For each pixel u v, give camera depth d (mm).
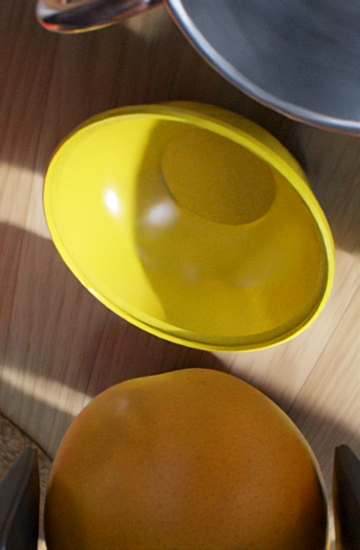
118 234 373
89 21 204
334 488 219
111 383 484
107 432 207
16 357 498
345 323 394
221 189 359
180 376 215
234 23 206
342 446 216
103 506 201
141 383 215
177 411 205
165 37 324
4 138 389
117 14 201
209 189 361
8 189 410
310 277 339
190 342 373
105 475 202
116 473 201
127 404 209
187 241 377
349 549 203
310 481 211
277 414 216
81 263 367
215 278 376
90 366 480
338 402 431
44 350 485
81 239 363
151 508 196
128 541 197
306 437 457
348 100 205
